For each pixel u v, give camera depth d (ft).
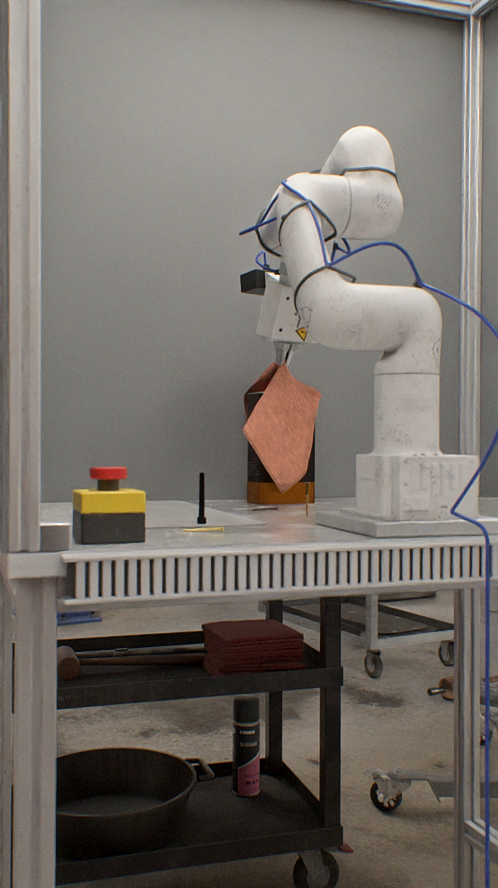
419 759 8.765
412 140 5.725
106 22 5.070
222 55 5.299
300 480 4.912
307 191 3.680
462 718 5.712
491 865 6.600
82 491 3.050
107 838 5.637
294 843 5.868
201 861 5.685
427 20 5.755
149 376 5.164
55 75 4.978
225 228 5.312
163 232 5.187
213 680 5.700
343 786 8.070
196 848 5.675
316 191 3.701
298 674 5.869
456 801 5.782
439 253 5.797
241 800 6.658
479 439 5.792
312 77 5.492
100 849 5.649
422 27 5.743
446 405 5.822
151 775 6.698
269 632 6.121
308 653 6.598
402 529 3.249
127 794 6.719
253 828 6.181
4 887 4.764
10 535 2.751
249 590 2.905
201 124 5.259
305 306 3.446
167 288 5.197
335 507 4.710
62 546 2.808
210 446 5.289
